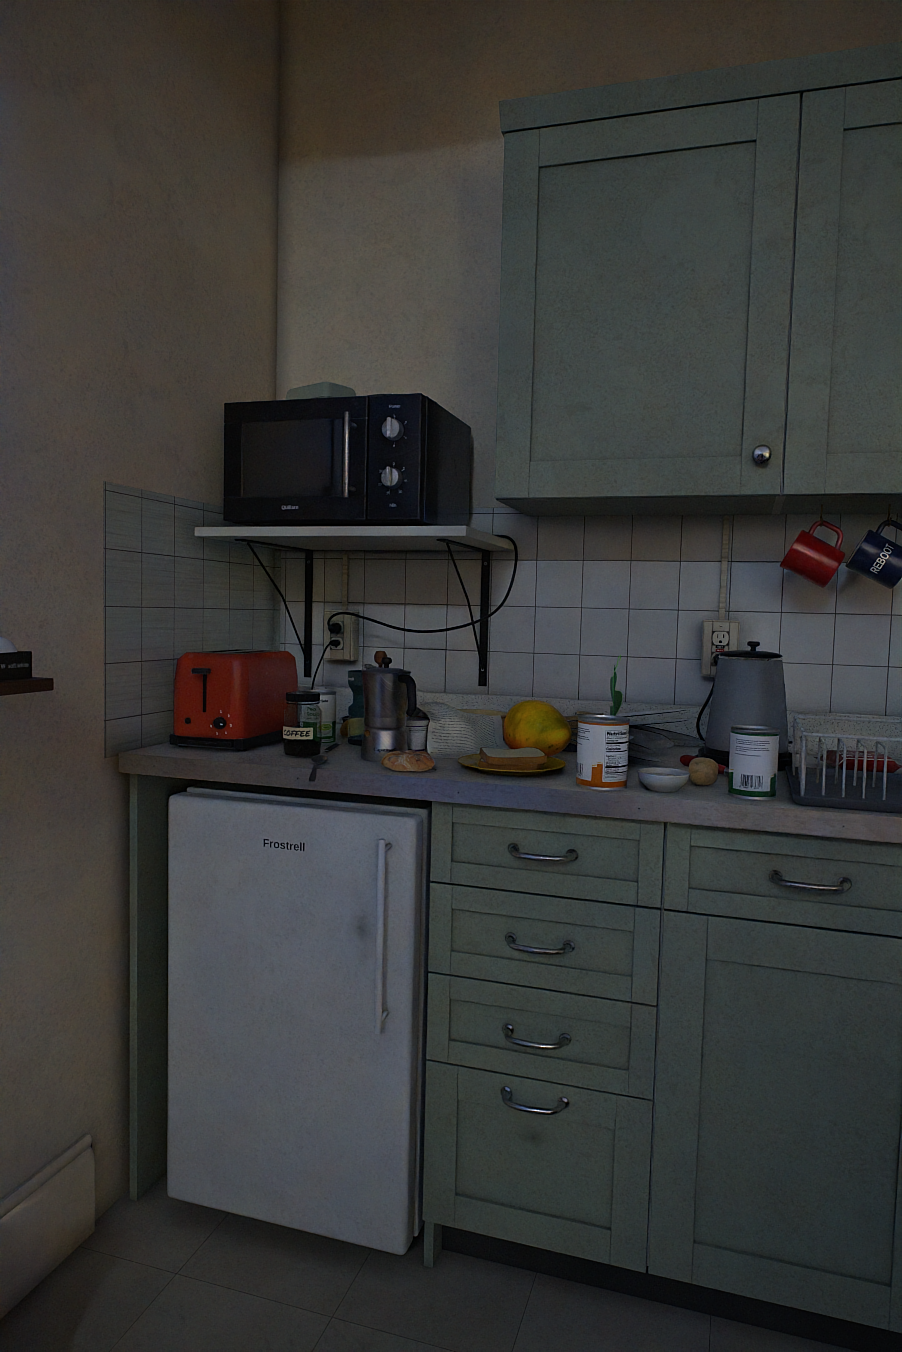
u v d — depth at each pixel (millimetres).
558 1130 1553
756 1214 1462
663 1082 1486
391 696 1692
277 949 1659
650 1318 1548
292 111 2221
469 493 2145
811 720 1927
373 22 2147
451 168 2111
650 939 1479
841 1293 1422
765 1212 1457
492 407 2116
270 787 1789
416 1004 1616
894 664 1891
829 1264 1433
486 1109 1591
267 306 2220
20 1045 1549
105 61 1639
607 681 2072
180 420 1903
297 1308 1550
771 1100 1444
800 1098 1431
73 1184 1666
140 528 1792
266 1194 1698
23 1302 1548
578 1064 1528
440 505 1897
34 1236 1577
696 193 1660
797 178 1619
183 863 1709
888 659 1894
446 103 2106
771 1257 1459
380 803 1667
